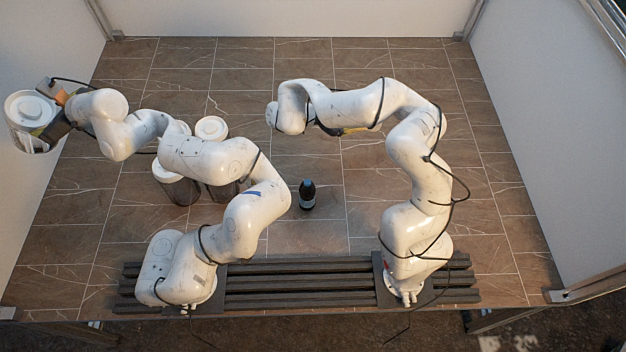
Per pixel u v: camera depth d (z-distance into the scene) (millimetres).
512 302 1142
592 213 1055
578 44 1098
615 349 1717
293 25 1728
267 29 1741
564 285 1172
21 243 1180
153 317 1085
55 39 1360
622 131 953
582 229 1093
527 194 1351
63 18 1408
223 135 1217
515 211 1312
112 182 1321
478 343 1740
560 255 1188
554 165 1210
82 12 1533
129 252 1187
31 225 1225
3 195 1112
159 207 1275
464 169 1401
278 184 758
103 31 1673
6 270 1119
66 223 1233
